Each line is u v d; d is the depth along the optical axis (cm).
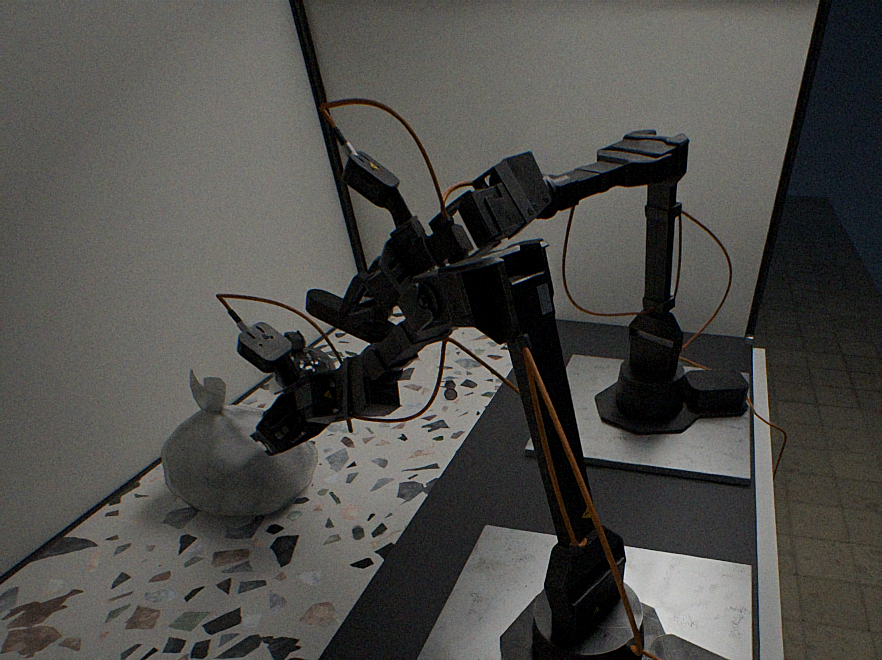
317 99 122.1
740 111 110.1
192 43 93.1
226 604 74.7
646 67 108.5
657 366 102.2
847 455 234.2
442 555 82.1
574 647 58.5
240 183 106.7
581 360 125.7
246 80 104.5
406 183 131.7
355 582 77.9
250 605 74.6
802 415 257.4
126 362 90.5
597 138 117.9
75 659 68.0
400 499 91.3
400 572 79.5
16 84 71.1
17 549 79.3
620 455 98.7
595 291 139.7
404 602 75.5
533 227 132.5
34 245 75.7
